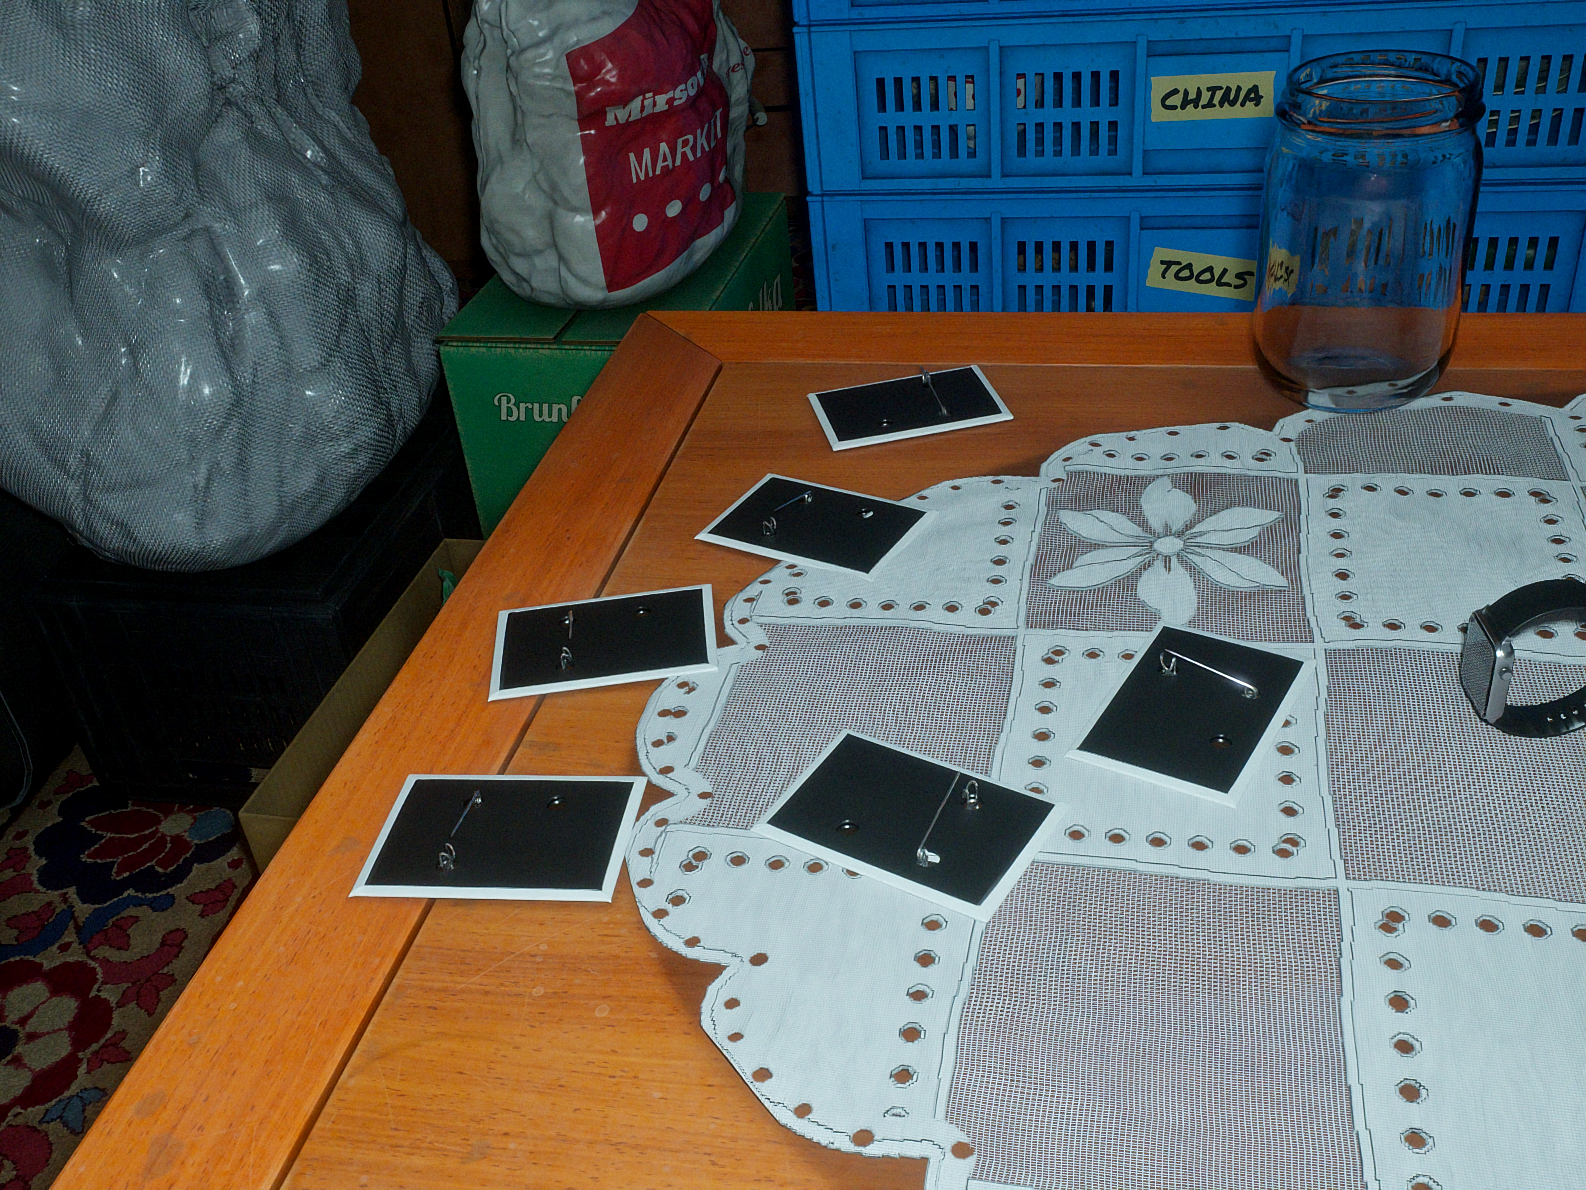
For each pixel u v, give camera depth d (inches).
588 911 17.70
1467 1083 14.68
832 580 22.51
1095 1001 15.84
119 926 46.87
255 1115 15.76
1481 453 24.03
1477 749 18.59
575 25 40.82
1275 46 43.43
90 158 38.81
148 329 41.60
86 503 42.98
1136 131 45.22
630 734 20.26
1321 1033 15.27
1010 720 19.63
